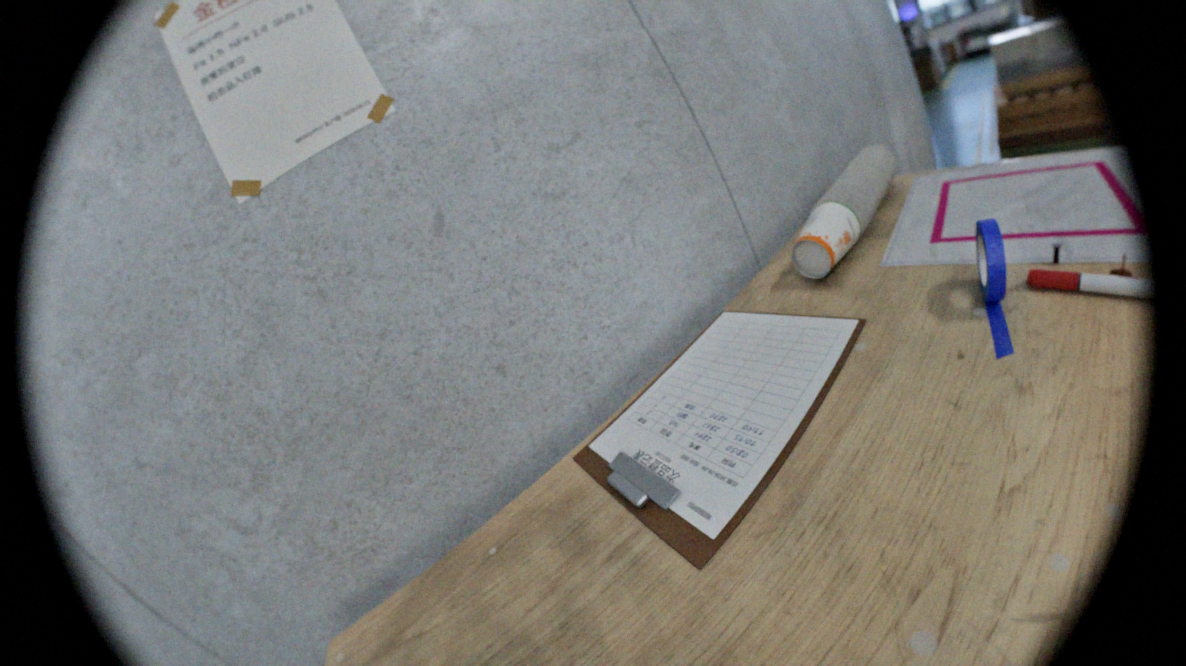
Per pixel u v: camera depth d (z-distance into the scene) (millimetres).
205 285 260
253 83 252
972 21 4633
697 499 271
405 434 379
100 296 197
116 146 186
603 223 467
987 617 90
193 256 250
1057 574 78
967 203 349
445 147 365
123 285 211
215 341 271
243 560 287
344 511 349
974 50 4876
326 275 324
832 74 742
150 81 191
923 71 4123
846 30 796
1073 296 161
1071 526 85
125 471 216
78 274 180
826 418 264
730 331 459
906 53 1141
